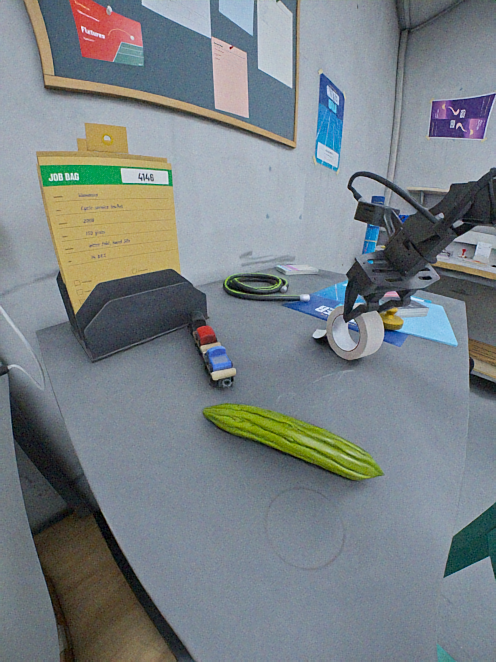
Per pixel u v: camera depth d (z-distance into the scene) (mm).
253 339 445
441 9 1133
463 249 1584
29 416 535
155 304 422
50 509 643
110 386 321
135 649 377
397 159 1766
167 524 170
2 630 102
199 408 287
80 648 369
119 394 307
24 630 113
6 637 102
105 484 196
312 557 147
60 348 412
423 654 91
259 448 236
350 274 271
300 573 138
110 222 382
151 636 403
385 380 331
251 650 98
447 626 488
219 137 655
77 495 622
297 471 212
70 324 507
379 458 219
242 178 774
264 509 182
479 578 567
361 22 912
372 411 278
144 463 218
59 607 420
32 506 593
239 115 658
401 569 131
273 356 392
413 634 97
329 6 726
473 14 1081
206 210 721
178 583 133
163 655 373
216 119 610
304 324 505
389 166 1800
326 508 180
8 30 275
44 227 442
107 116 439
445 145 1466
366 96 1188
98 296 386
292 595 126
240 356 393
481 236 1503
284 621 112
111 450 229
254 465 219
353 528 163
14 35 280
